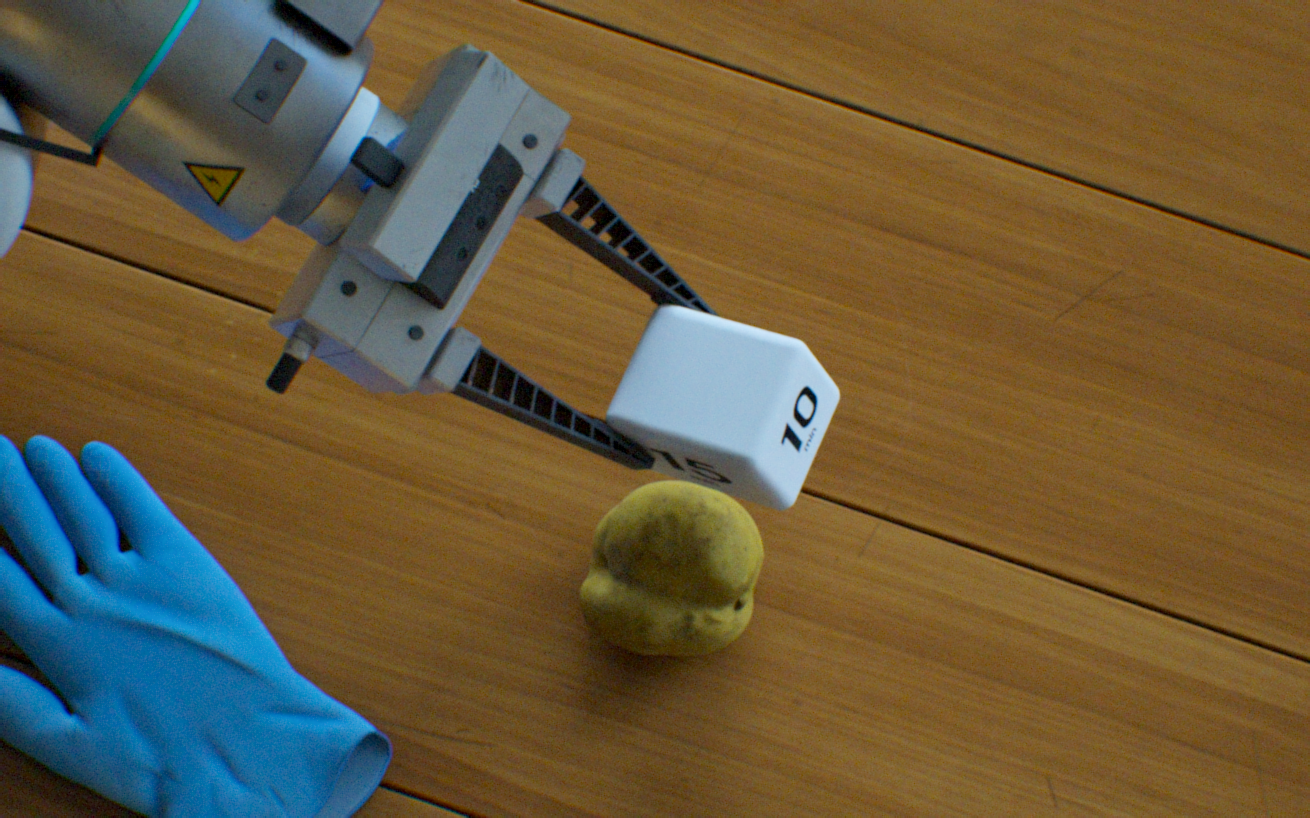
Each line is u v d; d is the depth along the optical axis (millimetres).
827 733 1221
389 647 1225
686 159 1303
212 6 1040
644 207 1295
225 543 1237
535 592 1236
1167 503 1261
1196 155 1315
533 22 1322
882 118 1316
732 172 1302
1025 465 1264
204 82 1039
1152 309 1290
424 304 1089
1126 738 1226
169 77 1036
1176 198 1308
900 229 1297
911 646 1235
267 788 1191
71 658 1206
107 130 1052
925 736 1223
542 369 1268
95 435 1250
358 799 1203
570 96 1311
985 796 1216
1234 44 1334
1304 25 1338
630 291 1282
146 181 1078
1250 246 1302
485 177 1082
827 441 1263
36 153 1085
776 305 1283
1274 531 1259
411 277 1022
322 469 1249
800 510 1253
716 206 1297
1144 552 1253
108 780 1191
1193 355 1283
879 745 1221
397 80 1310
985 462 1263
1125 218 1303
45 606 1214
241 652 1208
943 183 1305
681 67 1318
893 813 1212
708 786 1212
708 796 1211
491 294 1279
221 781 1192
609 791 1209
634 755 1215
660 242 1290
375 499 1246
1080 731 1226
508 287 1280
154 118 1043
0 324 1264
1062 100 1321
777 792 1212
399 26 1319
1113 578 1249
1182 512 1260
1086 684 1233
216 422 1254
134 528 1227
